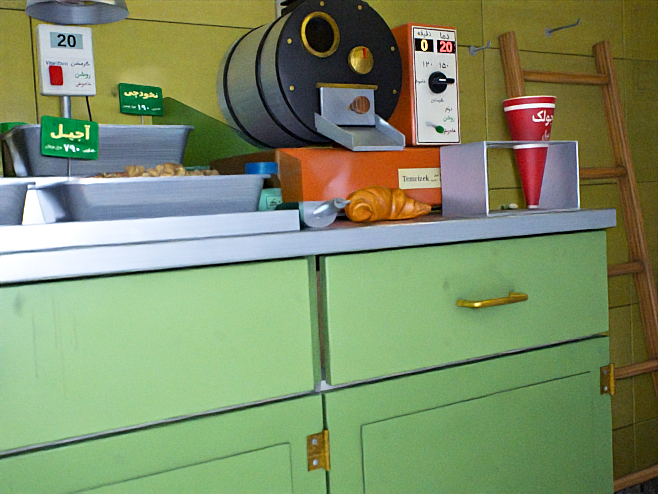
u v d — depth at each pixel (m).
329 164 1.218
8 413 0.762
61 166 1.054
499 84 1.809
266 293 0.908
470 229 1.053
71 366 0.793
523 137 1.182
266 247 0.890
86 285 0.799
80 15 1.223
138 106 1.259
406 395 1.021
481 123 1.782
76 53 1.238
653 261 2.124
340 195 1.230
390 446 1.005
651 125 2.105
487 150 1.797
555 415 1.166
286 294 0.922
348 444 0.974
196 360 0.864
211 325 0.873
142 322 0.831
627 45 2.045
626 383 2.076
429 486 1.041
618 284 2.049
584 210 1.176
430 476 1.041
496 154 1.809
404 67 1.312
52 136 0.966
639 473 1.765
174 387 0.851
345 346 0.968
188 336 0.859
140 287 0.829
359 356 0.980
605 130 2.008
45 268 0.763
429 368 1.065
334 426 0.962
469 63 1.759
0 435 0.758
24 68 1.259
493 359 1.102
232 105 1.347
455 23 1.735
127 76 1.348
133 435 0.828
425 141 1.317
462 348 1.070
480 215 1.108
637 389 2.099
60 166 1.053
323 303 0.962
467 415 1.074
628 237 1.915
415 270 1.024
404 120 1.322
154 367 0.839
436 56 1.326
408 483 1.022
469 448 1.077
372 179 1.262
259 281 0.903
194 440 0.865
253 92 1.267
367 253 0.983
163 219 0.832
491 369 1.099
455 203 1.153
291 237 0.907
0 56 1.240
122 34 1.342
